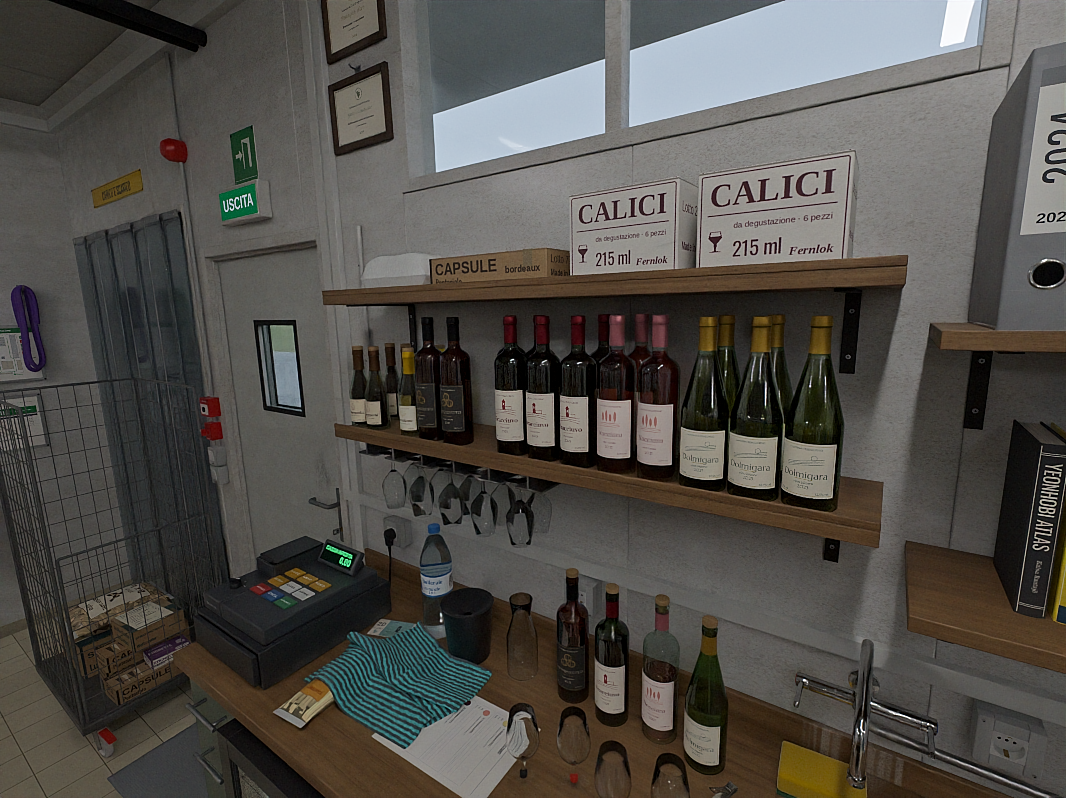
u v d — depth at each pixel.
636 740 1.074
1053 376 0.768
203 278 2.235
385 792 0.971
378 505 1.740
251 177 1.904
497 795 0.960
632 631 1.263
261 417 2.232
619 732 1.095
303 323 1.940
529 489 1.063
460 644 1.289
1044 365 0.772
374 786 0.984
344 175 1.610
